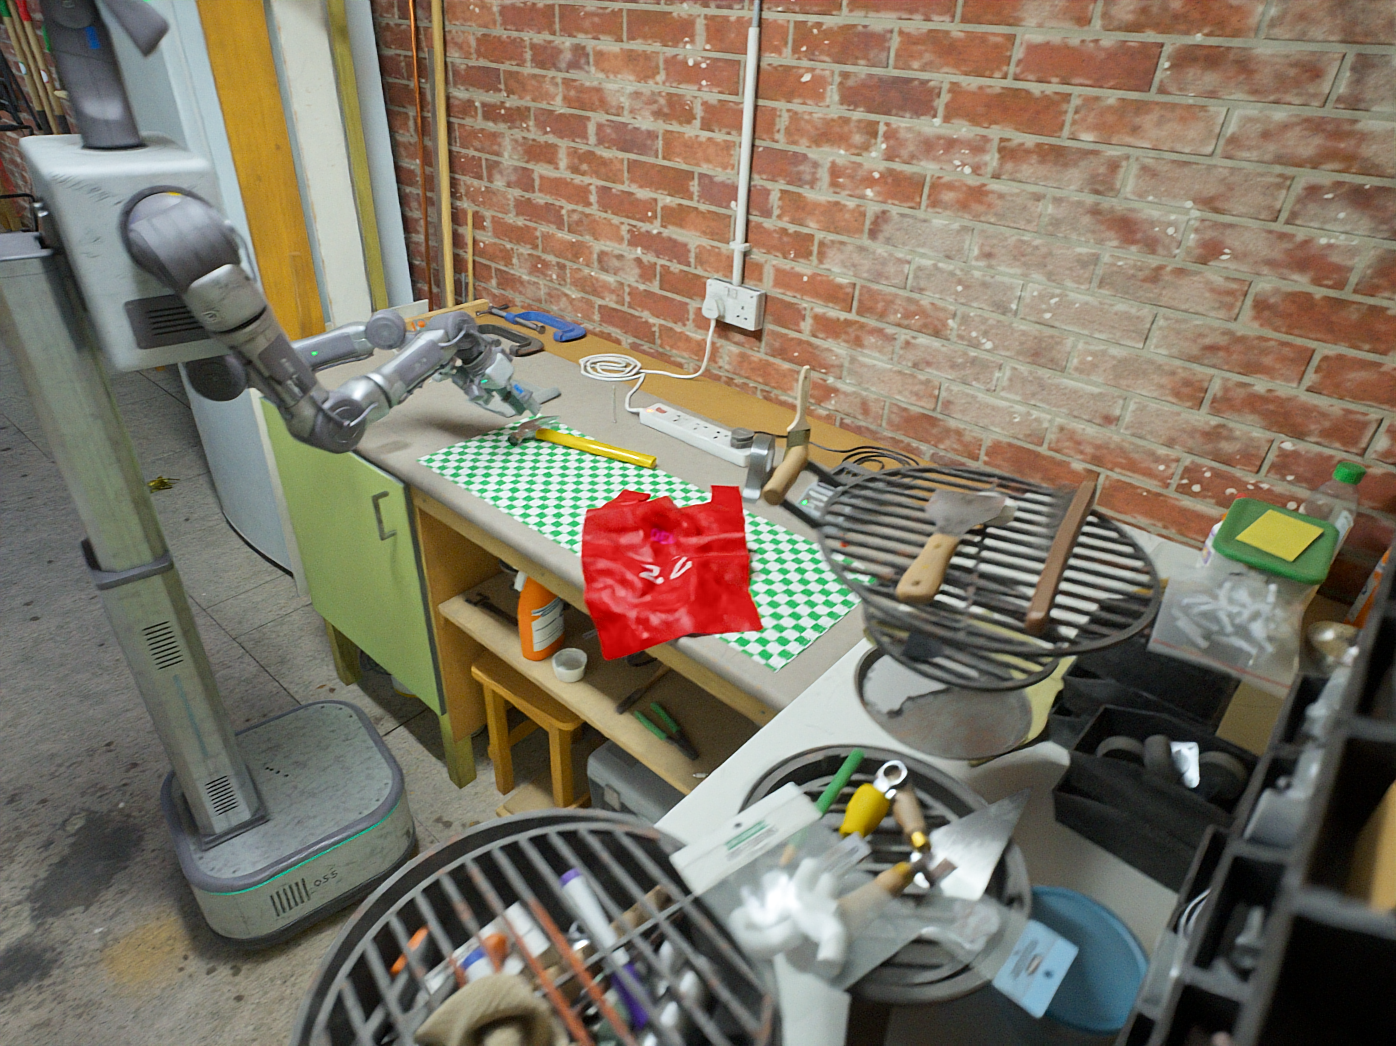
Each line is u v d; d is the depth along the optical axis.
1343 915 0.259
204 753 1.610
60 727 2.300
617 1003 0.714
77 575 2.867
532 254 2.371
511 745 2.153
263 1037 1.655
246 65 1.996
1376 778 0.332
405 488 1.674
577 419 1.871
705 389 2.042
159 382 4.209
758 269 1.875
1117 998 0.733
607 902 0.682
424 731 2.334
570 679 1.654
